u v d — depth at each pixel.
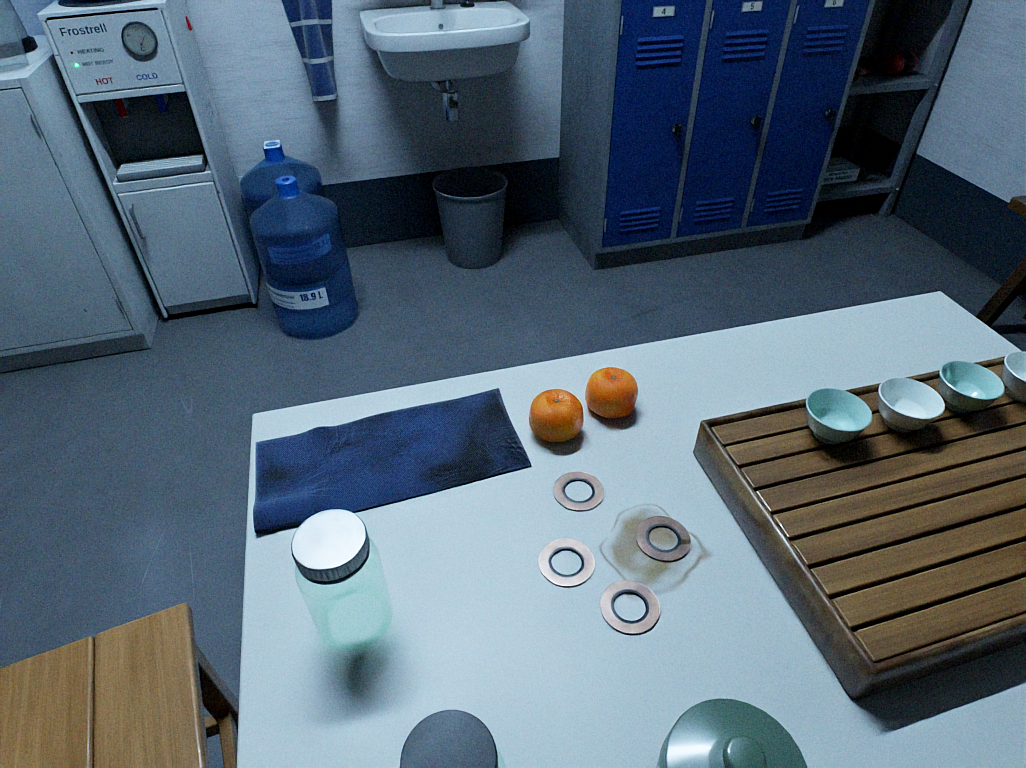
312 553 0.492
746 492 0.625
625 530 0.649
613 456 0.726
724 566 0.617
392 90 2.261
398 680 0.537
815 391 0.681
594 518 0.662
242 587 1.437
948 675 0.532
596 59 2.040
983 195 2.349
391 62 1.896
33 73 1.577
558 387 0.815
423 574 0.614
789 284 2.357
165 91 1.775
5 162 1.641
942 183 2.511
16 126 1.597
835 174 2.641
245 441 1.781
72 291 1.900
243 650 0.557
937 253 2.522
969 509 0.606
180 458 1.735
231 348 2.100
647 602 0.587
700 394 0.803
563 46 2.303
